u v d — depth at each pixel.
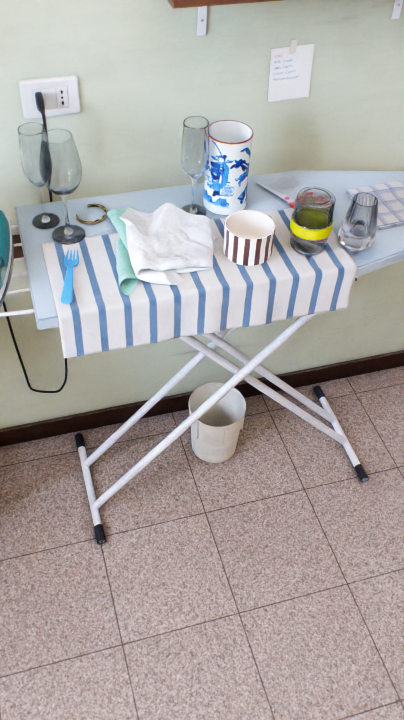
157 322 1.407
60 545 1.968
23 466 2.142
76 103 1.470
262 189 1.645
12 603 1.849
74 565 1.928
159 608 1.854
